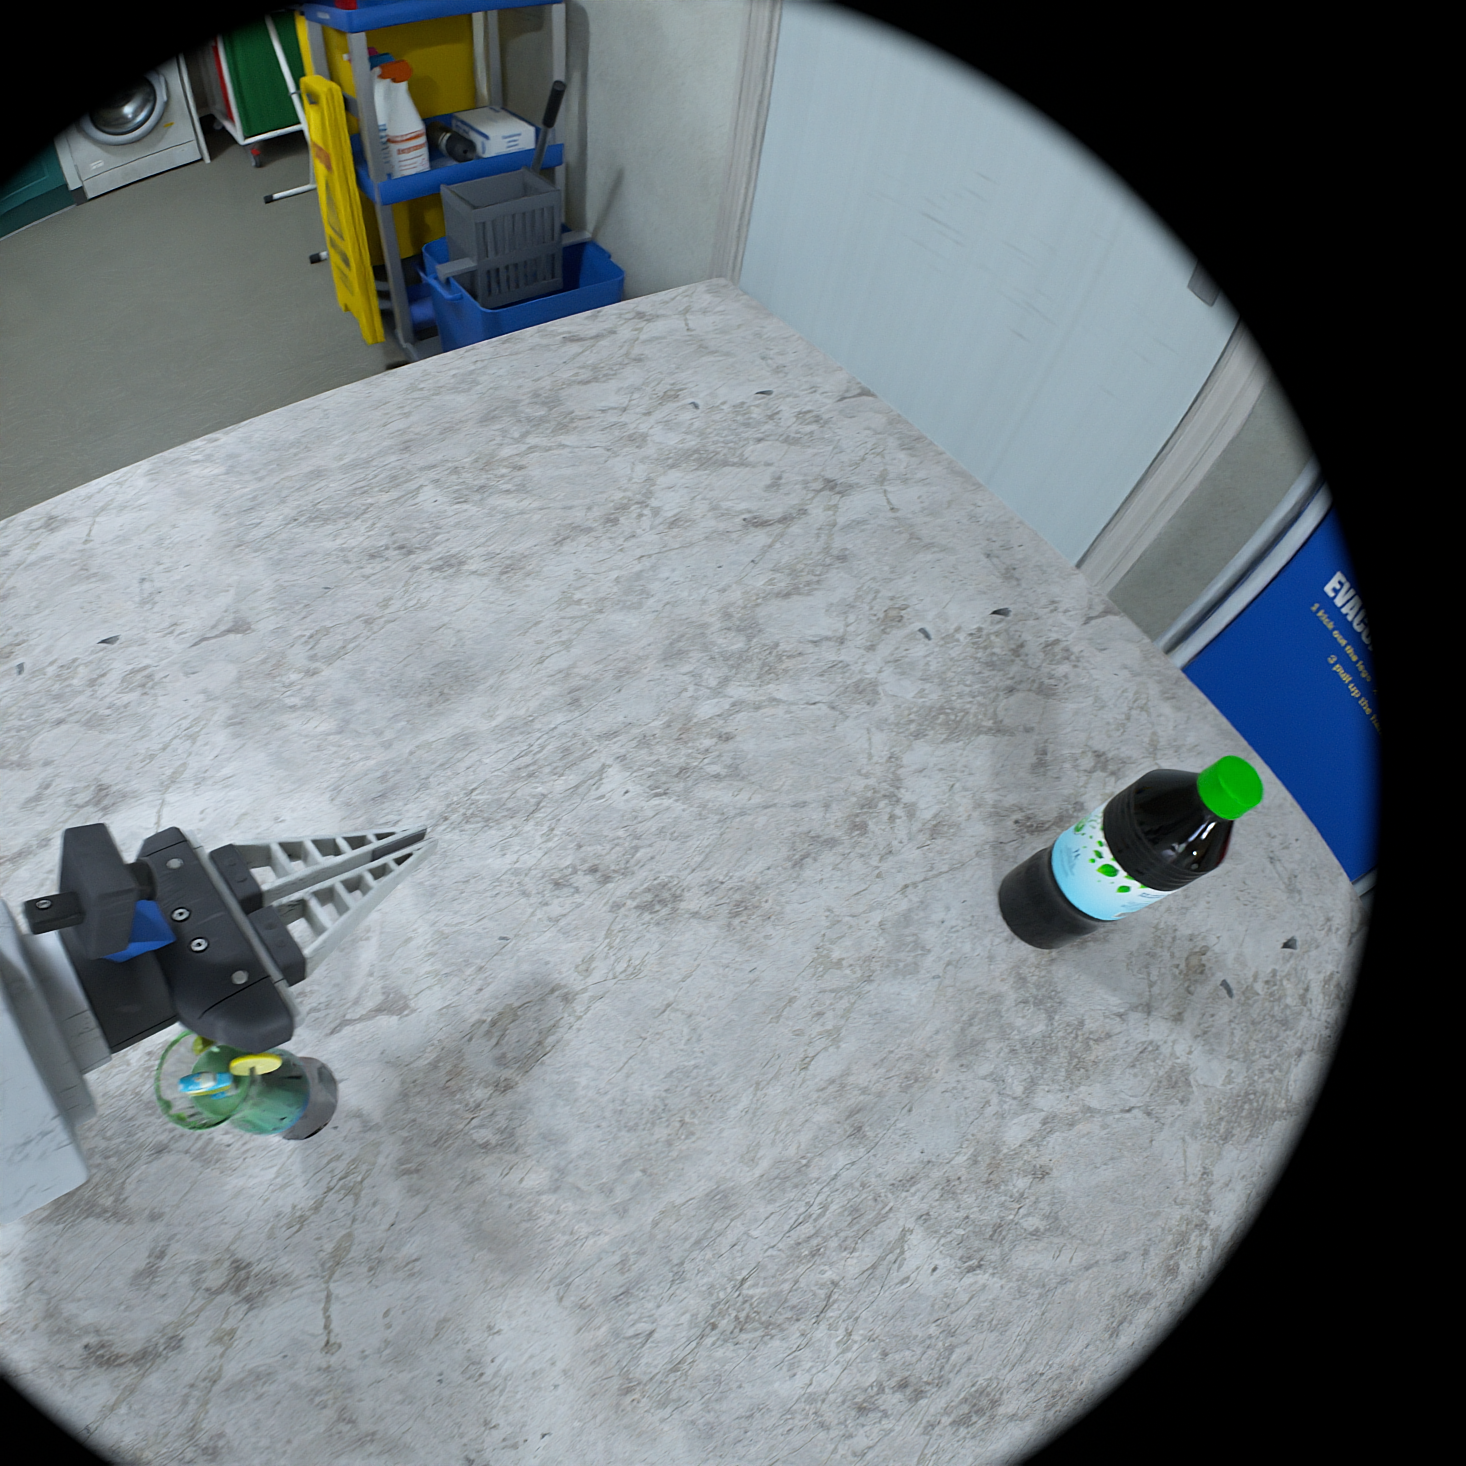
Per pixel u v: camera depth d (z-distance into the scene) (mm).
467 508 683
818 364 803
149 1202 404
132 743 560
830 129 1045
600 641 606
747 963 476
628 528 669
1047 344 927
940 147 900
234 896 325
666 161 1425
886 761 549
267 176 2843
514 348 815
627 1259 394
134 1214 401
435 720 568
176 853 324
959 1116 428
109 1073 440
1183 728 565
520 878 505
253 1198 408
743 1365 366
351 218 1554
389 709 574
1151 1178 402
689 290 883
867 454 724
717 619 617
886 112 939
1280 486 717
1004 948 478
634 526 670
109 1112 429
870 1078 440
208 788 540
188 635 612
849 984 469
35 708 577
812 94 1032
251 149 3052
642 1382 363
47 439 1936
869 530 670
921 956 477
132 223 2683
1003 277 933
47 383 2086
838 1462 339
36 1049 229
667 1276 390
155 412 1973
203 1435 343
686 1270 391
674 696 579
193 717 571
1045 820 525
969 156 870
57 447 1915
